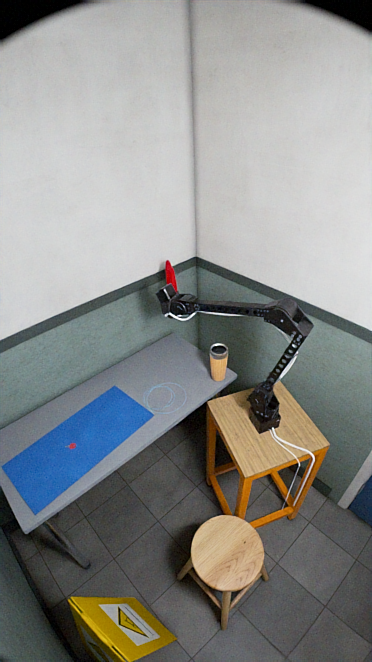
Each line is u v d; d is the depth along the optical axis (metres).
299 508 1.609
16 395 1.317
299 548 1.578
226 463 1.984
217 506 1.776
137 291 1.522
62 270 1.213
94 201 1.172
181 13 1.002
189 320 1.901
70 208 1.122
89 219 1.193
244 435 1.276
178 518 1.729
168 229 1.480
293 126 1.000
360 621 1.286
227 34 0.979
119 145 1.131
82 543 1.625
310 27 0.784
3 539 1.477
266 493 1.824
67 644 1.223
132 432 1.305
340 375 1.342
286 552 1.567
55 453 1.233
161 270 1.567
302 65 0.873
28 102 0.861
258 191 1.228
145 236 1.409
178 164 1.347
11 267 1.072
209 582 1.110
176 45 1.067
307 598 1.393
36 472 1.168
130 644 0.912
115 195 1.219
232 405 1.398
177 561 1.555
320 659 1.180
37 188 1.010
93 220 1.206
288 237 1.227
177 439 2.132
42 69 0.834
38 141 0.940
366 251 1.026
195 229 1.598
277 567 1.513
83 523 1.710
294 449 1.219
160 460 2.014
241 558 1.175
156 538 1.647
